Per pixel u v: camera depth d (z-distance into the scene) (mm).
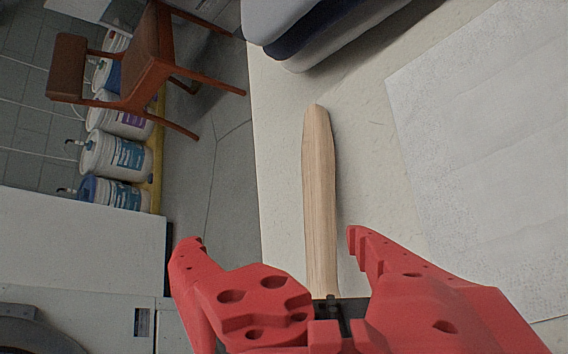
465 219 217
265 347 81
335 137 307
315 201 271
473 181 219
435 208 231
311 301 92
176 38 3290
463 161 226
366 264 153
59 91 2072
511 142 209
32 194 2055
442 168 234
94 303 1296
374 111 285
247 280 98
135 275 2201
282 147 352
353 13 299
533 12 216
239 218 2021
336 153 302
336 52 331
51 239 2022
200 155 2493
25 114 2873
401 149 260
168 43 2136
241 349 82
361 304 98
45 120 2946
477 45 238
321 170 280
